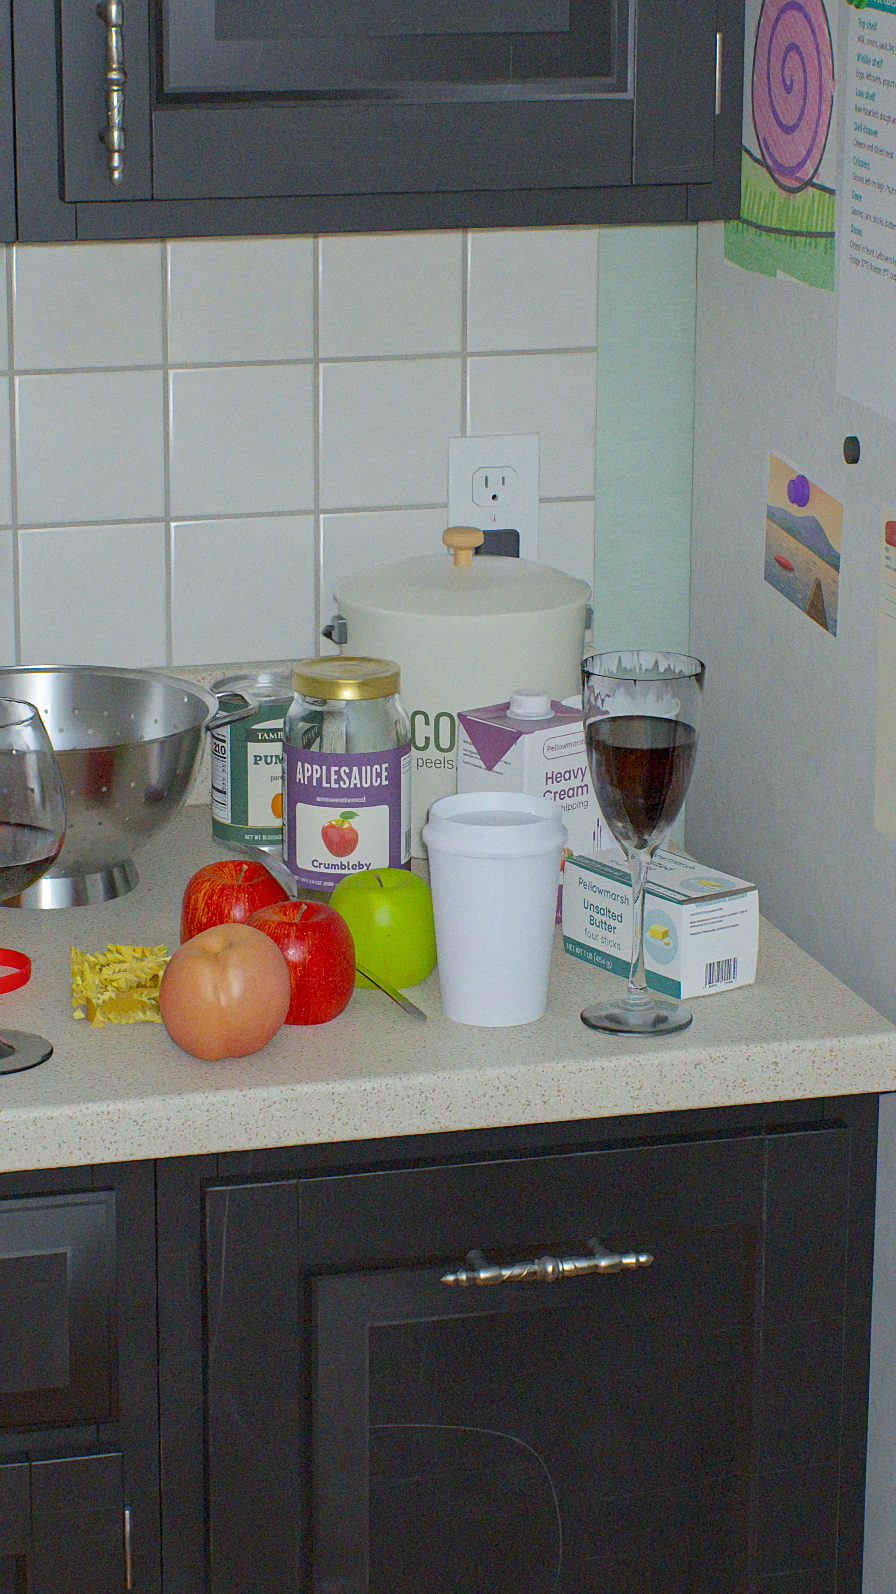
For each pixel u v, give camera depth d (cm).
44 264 285.3
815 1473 256.0
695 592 295.8
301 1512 247.1
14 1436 242.7
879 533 259.9
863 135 257.7
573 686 284.2
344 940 248.5
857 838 267.3
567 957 262.2
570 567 301.8
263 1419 244.6
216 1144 237.5
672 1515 254.2
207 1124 237.0
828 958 274.2
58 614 292.1
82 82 250.3
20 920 269.4
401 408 295.0
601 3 258.6
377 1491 248.2
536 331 296.3
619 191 263.5
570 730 265.9
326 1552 248.9
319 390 293.1
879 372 258.0
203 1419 245.2
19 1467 241.1
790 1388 253.9
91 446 289.6
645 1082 244.0
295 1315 243.4
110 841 269.2
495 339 295.6
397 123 256.3
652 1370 251.1
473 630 277.7
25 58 251.0
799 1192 250.5
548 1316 248.2
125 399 289.3
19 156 252.4
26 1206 237.9
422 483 297.0
